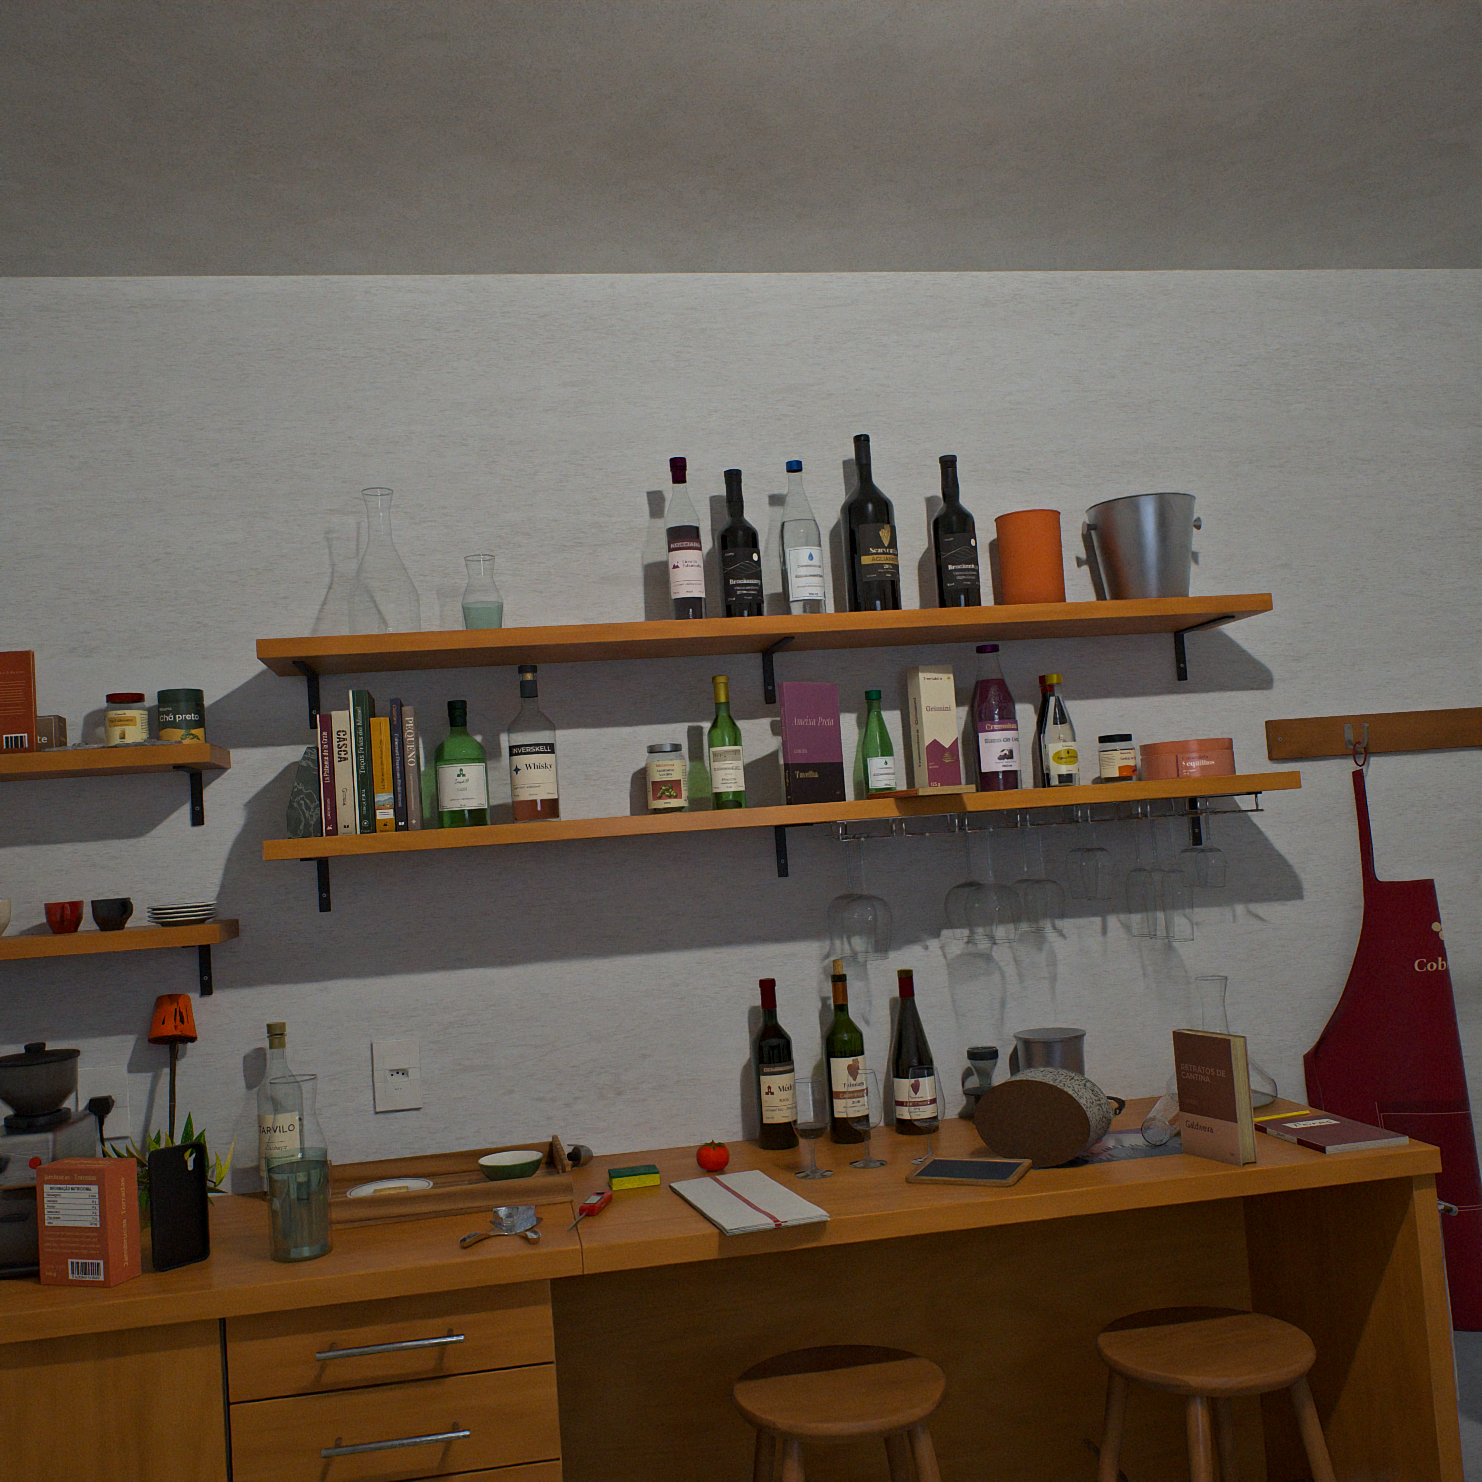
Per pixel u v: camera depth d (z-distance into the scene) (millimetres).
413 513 2724
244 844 2635
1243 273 3035
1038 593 2734
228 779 2638
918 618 2595
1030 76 2174
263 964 2626
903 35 2036
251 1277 2055
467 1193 2328
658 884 2750
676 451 2814
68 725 2600
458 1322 2088
